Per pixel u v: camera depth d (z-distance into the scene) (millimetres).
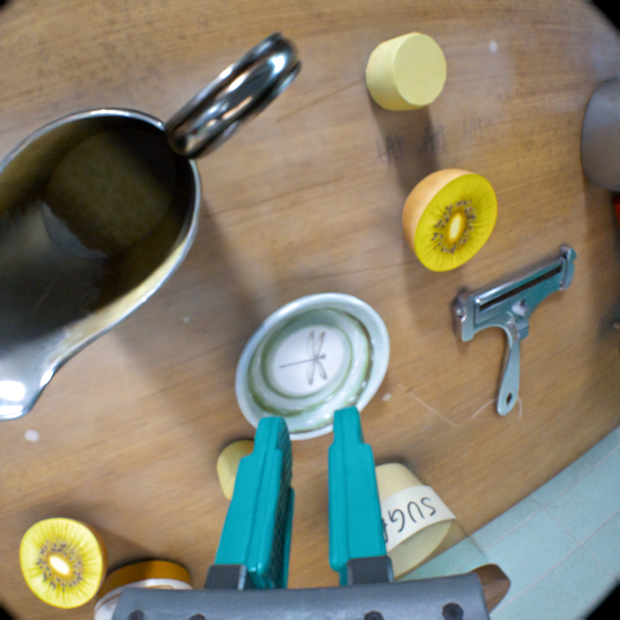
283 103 168
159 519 240
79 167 145
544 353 336
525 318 286
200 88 153
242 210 180
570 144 245
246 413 201
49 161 128
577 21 207
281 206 187
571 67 219
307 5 153
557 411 399
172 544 254
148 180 157
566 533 415
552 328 325
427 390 289
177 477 231
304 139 178
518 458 407
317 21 158
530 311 276
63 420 188
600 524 409
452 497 381
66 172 144
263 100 63
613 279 339
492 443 366
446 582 79
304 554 320
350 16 162
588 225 289
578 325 343
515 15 190
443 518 246
